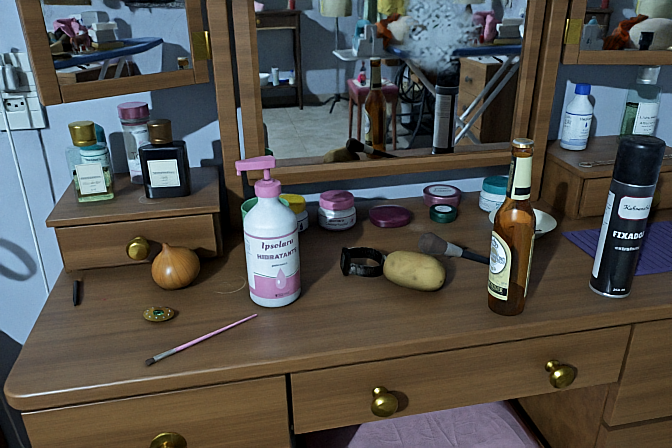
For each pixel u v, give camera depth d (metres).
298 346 0.661
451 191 1.044
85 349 0.662
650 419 0.846
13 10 0.833
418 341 0.672
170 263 0.754
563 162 0.978
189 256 0.770
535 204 1.042
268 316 0.719
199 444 0.677
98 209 0.808
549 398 0.976
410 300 0.749
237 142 0.890
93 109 0.914
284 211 0.701
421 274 0.738
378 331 0.686
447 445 0.908
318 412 0.694
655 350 0.772
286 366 0.646
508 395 0.750
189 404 0.649
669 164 0.954
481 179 1.118
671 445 0.871
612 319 0.721
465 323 0.699
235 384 0.650
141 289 0.784
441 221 0.969
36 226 0.976
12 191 0.943
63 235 0.789
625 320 0.726
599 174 0.929
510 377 0.737
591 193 0.944
